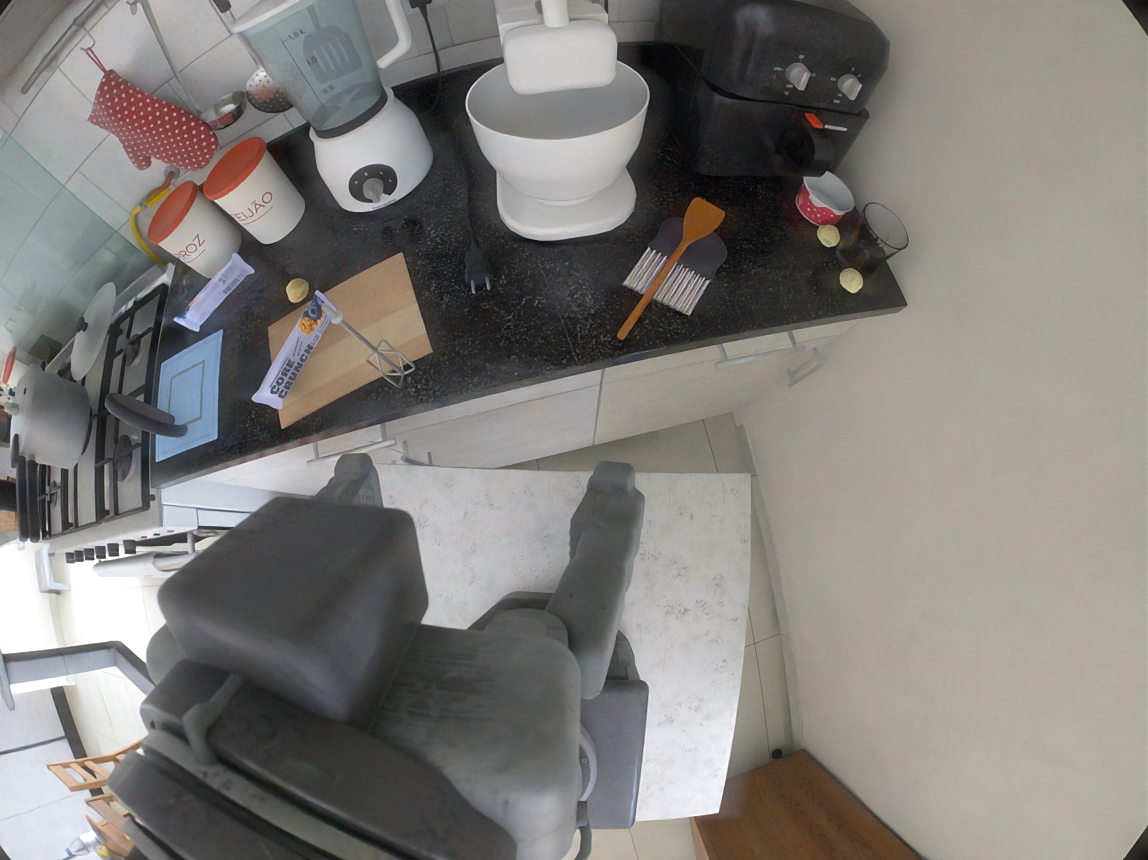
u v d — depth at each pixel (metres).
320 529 0.056
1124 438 0.148
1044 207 0.193
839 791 0.722
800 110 0.370
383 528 0.059
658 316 0.488
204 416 0.489
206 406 0.492
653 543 0.519
